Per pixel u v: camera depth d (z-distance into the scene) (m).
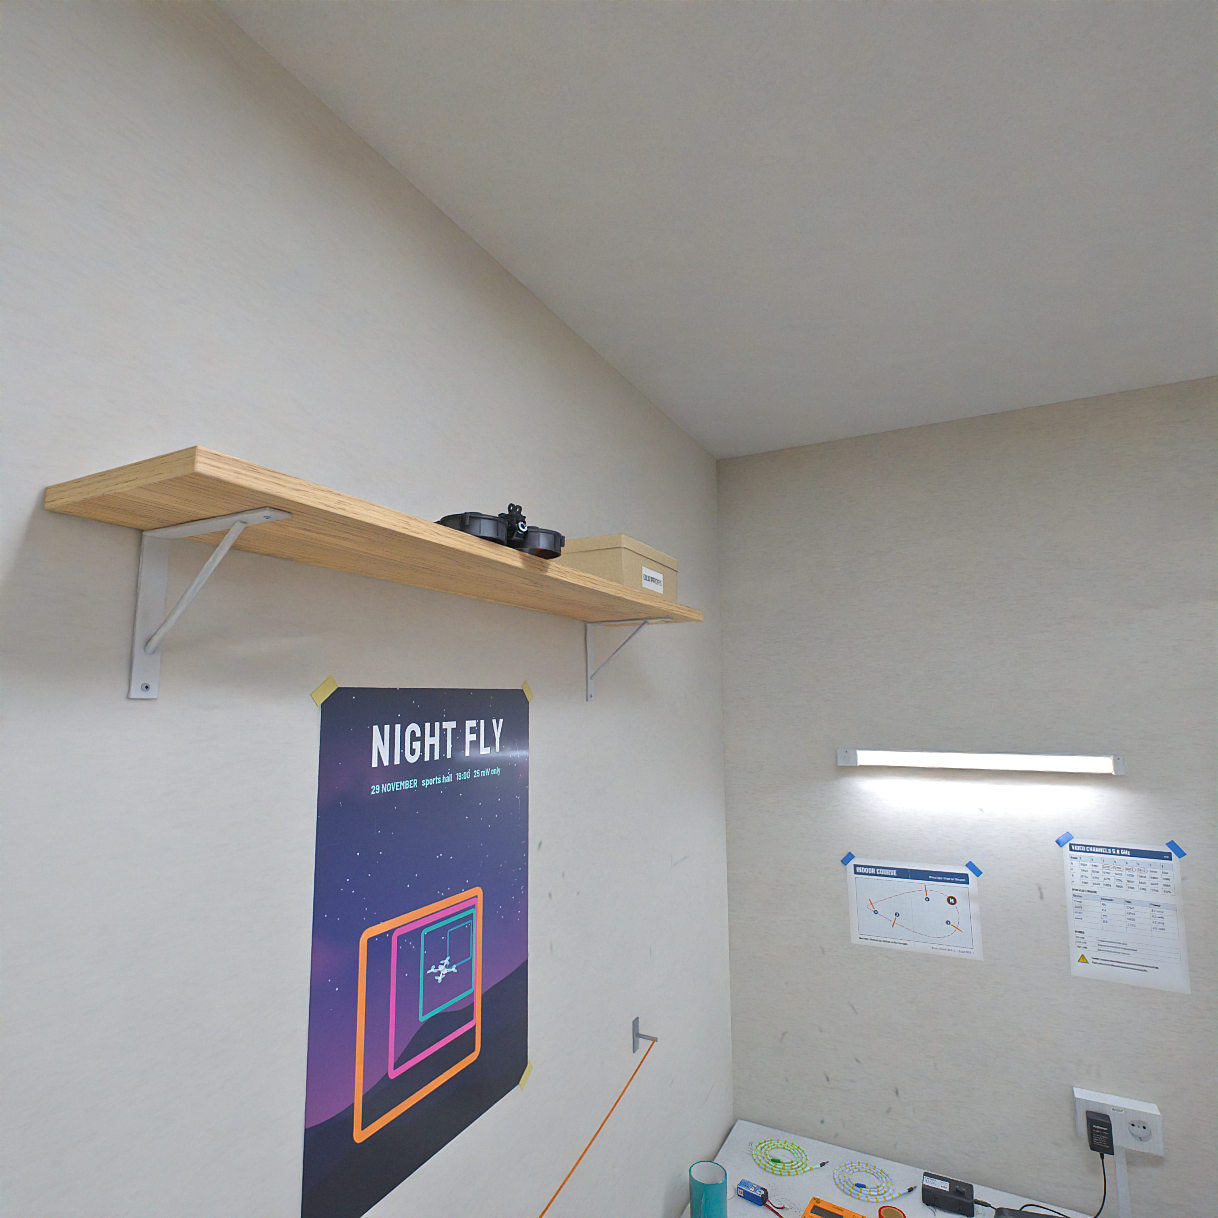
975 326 1.387
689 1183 1.504
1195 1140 1.462
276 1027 0.729
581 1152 1.222
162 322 0.673
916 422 1.859
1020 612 1.721
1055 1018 1.594
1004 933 1.658
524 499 1.202
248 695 0.726
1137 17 0.763
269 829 0.737
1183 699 1.556
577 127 0.906
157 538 0.651
